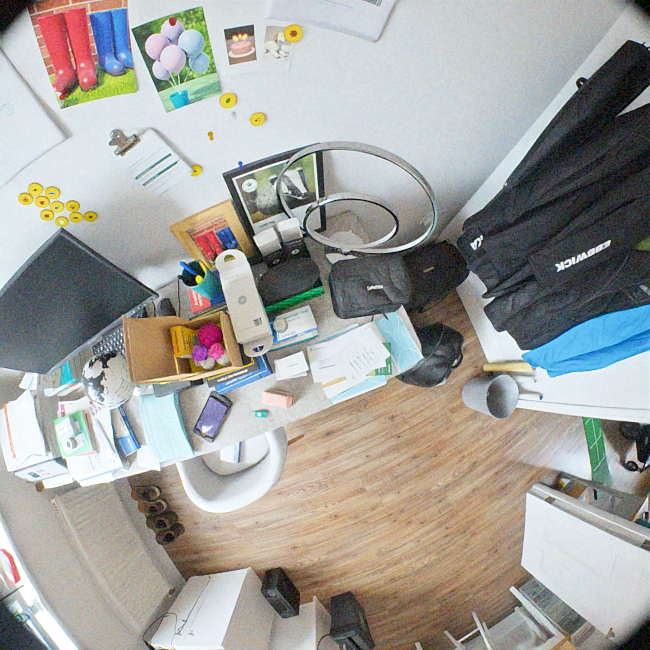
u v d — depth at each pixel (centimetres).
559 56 30.0
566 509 94.1
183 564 107.4
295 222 60.0
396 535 124.4
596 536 64.1
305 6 19.3
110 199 35.8
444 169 79.5
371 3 20.5
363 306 62.8
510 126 60.9
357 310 64.0
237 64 25.4
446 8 21.7
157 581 80.9
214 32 19.0
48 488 58.2
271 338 63.1
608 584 42.0
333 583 113.4
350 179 68.6
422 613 107.0
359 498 129.5
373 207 90.5
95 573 52.1
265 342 62.3
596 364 63.1
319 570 115.7
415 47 30.2
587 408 79.0
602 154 32.9
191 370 58.2
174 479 122.8
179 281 73.6
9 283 22.4
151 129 28.4
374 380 71.1
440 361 103.3
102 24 10.0
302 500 127.2
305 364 67.5
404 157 66.2
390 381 145.9
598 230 39.5
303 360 67.7
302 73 31.4
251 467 90.4
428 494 131.7
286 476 130.0
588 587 52.7
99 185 31.5
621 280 42.3
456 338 106.4
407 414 142.3
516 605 105.0
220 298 68.3
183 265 54.7
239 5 16.5
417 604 109.6
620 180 33.6
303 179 57.7
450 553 121.3
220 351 53.8
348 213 82.3
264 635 72.5
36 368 41.5
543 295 66.8
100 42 11.8
